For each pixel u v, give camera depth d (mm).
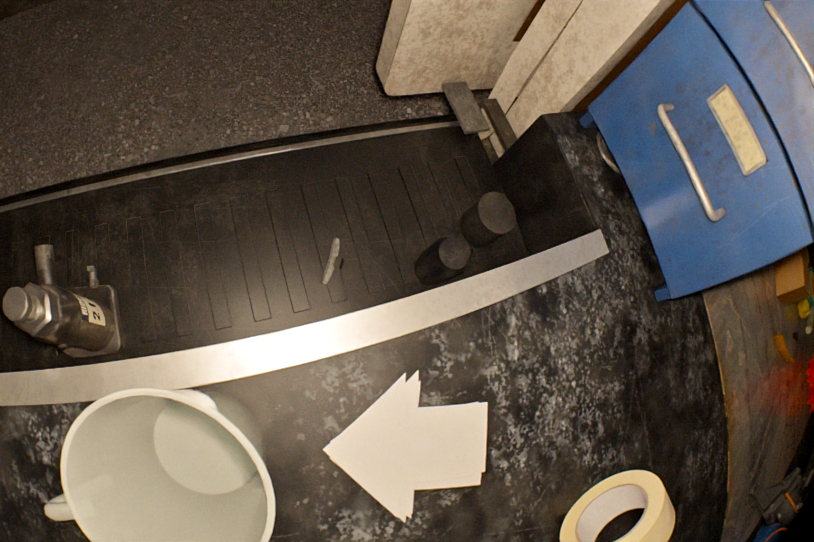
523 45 502
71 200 466
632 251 401
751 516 213
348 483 263
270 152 541
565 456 289
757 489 244
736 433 302
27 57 1014
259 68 1116
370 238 516
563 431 300
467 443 285
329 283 480
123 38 1095
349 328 317
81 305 330
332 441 274
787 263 421
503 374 319
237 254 479
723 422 314
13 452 211
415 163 576
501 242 545
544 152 476
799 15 118
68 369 258
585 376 327
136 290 435
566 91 446
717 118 251
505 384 315
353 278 490
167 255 460
